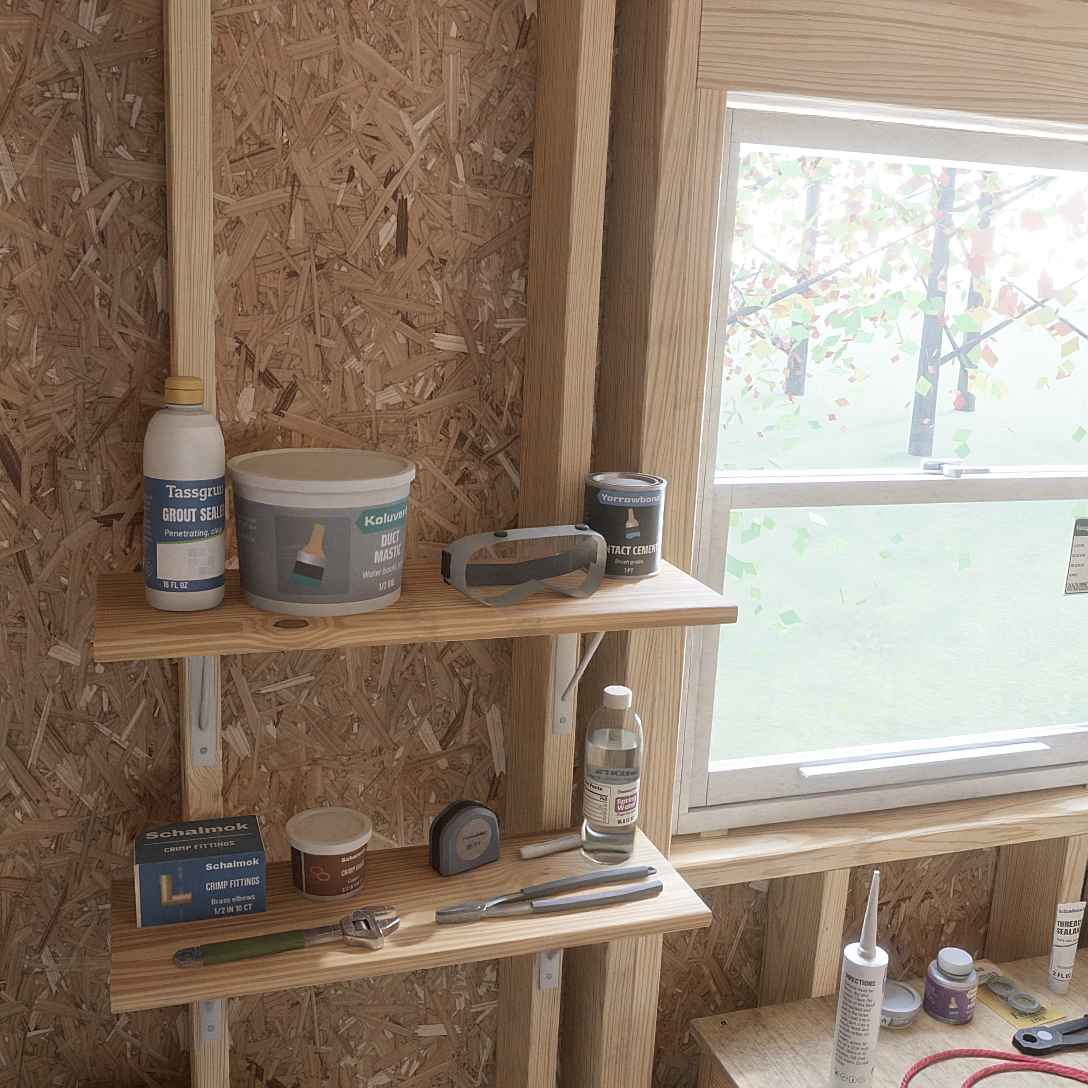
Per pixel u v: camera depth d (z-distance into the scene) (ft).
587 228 4.283
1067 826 5.726
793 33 4.355
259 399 4.513
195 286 3.911
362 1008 5.266
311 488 3.540
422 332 4.649
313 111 4.333
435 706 5.037
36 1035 4.820
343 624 3.619
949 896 6.212
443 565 3.912
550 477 4.553
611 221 4.748
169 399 3.562
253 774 4.853
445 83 4.456
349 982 5.215
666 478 4.614
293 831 4.214
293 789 4.923
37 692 4.506
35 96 4.040
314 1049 5.239
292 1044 5.199
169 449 3.525
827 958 5.441
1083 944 6.525
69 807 4.646
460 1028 5.452
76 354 4.273
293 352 4.512
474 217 4.608
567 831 4.803
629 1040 5.199
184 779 4.449
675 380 4.541
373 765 5.011
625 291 4.641
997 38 4.622
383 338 4.607
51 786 4.605
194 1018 4.524
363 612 3.730
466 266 4.643
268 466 3.766
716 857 5.141
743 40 4.301
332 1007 5.218
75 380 4.292
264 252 4.394
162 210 4.251
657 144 4.322
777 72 4.371
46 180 4.111
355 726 4.944
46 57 4.022
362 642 3.616
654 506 4.227
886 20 4.458
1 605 4.391
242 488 3.651
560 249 4.367
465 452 4.818
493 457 4.860
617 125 4.658
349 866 4.206
